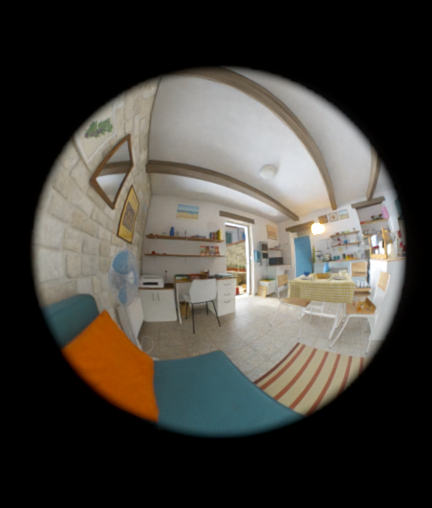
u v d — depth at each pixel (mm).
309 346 515
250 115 389
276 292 2784
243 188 1690
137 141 400
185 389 156
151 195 1841
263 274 3040
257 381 337
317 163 659
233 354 741
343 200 1191
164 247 1881
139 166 737
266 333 1038
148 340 787
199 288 1290
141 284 1256
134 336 424
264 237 3230
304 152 671
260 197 1935
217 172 1422
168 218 1957
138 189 981
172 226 1987
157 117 297
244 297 2715
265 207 2603
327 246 1970
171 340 912
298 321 1087
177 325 1297
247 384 192
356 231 974
